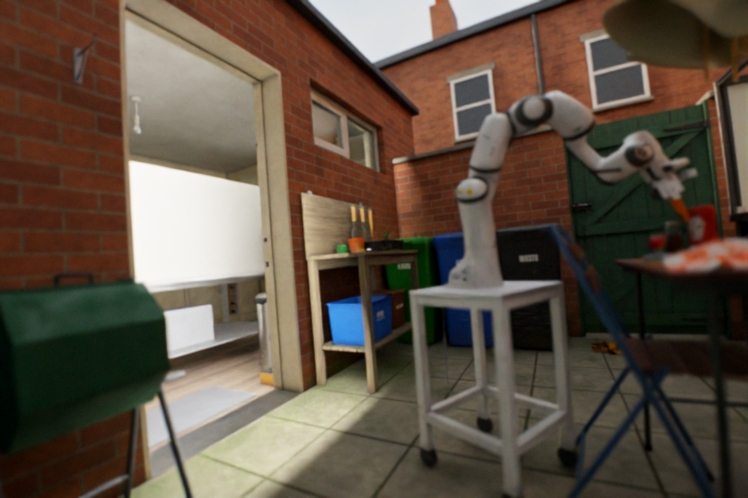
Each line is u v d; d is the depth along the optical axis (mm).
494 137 1176
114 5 1313
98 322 842
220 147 4464
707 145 2451
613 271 2748
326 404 1907
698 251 725
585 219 2822
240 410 1900
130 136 3853
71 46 1177
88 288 901
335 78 2759
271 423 1719
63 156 1140
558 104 1139
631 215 2683
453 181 3351
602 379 1926
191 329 2660
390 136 3656
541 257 2511
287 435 1584
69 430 833
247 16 1951
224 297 3749
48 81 1113
